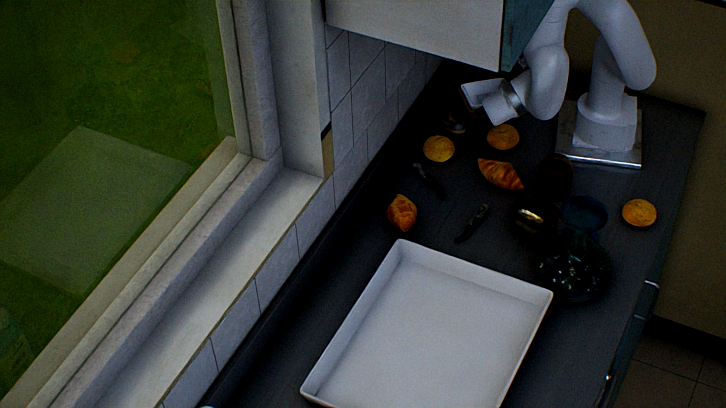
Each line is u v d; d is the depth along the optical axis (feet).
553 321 6.398
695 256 8.905
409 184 7.326
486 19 5.117
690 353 9.713
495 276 6.546
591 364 6.146
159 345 5.558
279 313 6.304
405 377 6.126
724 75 7.512
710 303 9.198
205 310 5.726
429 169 7.430
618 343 6.251
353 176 6.876
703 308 9.286
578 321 6.388
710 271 8.933
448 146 7.449
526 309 6.460
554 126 7.722
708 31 7.327
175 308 5.742
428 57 7.528
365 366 6.195
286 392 6.094
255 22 5.610
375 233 6.998
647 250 6.790
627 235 6.895
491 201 7.176
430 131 7.726
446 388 6.057
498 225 7.009
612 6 6.222
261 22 5.673
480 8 5.088
